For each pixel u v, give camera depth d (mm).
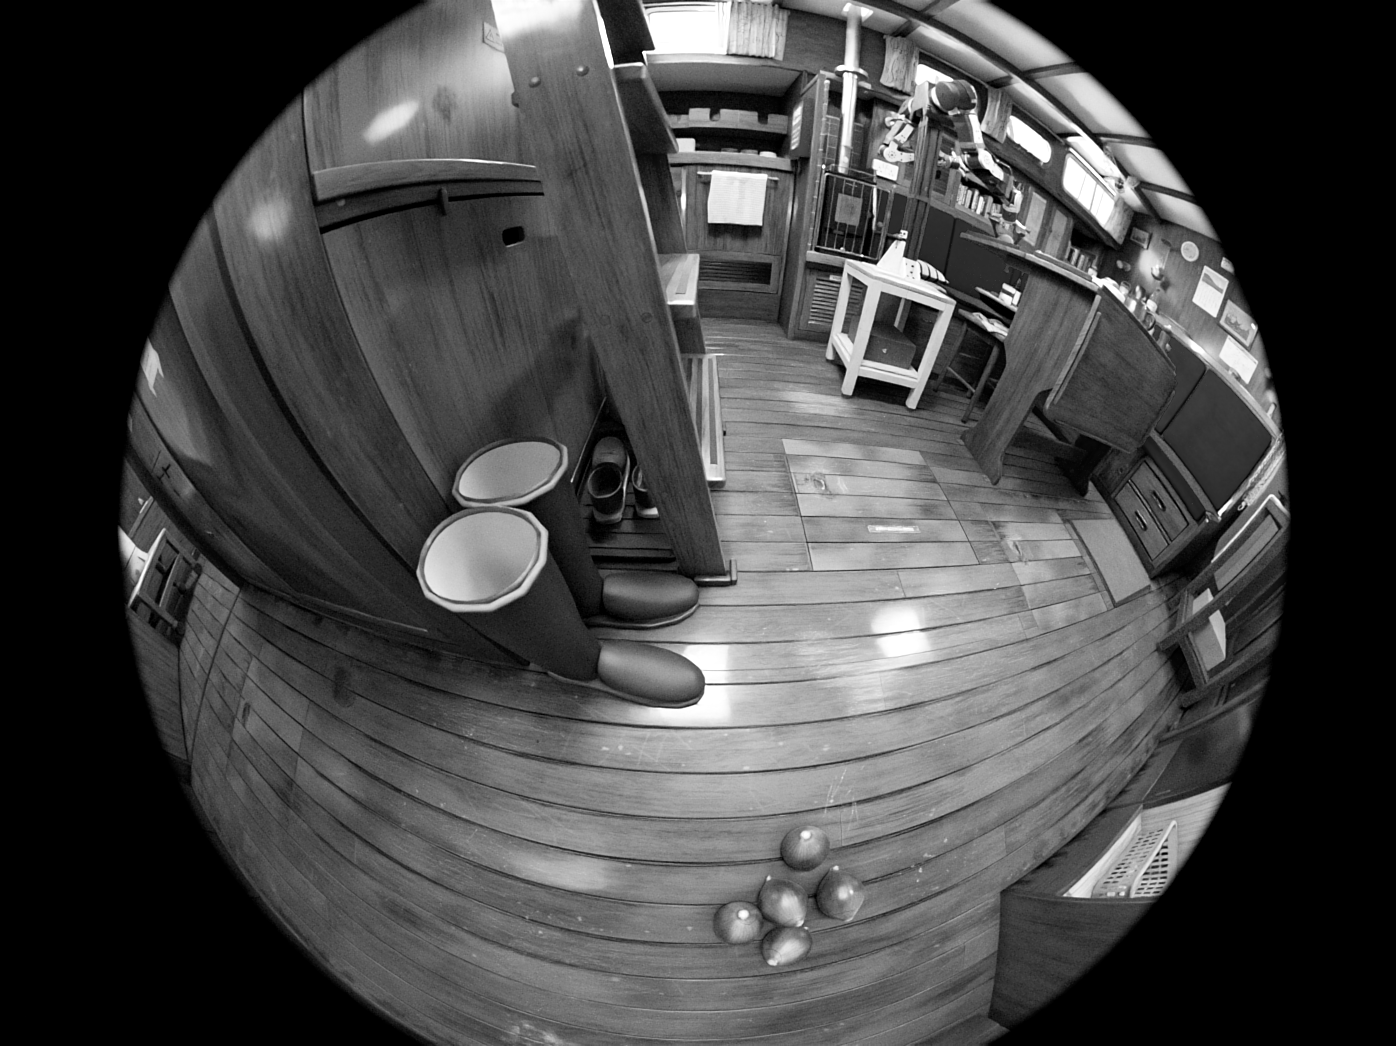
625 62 230
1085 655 491
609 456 765
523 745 439
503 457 384
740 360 1308
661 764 444
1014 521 793
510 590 247
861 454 938
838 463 904
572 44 71
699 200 1180
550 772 417
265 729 259
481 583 357
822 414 1065
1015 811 314
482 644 452
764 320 1695
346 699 405
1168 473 504
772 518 767
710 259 1431
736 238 1337
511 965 168
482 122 175
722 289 1584
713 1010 153
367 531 223
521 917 241
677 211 507
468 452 371
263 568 352
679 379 343
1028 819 293
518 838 335
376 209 121
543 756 434
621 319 288
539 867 309
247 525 226
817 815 387
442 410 308
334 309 128
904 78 475
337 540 238
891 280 781
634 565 678
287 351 96
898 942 207
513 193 319
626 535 721
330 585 359
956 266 1296
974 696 486
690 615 614
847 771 430
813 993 164
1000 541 742
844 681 532
